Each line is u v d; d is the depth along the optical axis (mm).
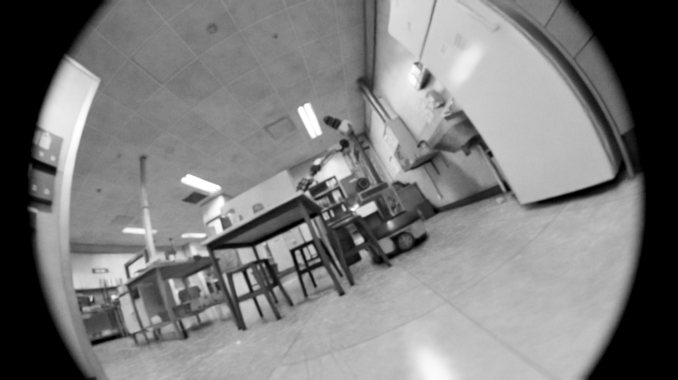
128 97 1427
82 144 1297
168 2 853
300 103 3276
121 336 2639
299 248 1665
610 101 161
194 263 1933
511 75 495
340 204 5039
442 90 1674
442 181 2620
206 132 2786
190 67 1680
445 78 868
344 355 453
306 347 590
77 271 2190
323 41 2233
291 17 1717
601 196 286
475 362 221
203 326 1764
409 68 1964
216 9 1228
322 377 378
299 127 3937
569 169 416
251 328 1109
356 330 586
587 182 346
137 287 1644
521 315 247
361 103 4038
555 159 469
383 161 5099
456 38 628
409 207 3539
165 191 3464
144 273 1370
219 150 3361
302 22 1838
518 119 573
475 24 490
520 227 621
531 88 441
